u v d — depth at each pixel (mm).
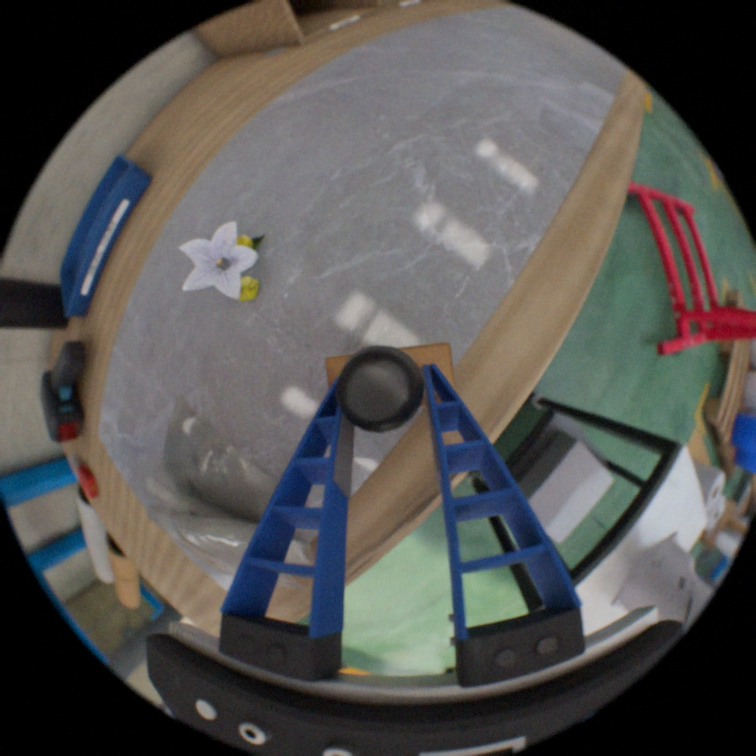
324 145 132
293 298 142
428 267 132
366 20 109
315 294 140
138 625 463
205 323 150
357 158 131
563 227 122
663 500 205
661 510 206
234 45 108
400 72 118
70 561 302
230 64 135
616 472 581
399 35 109
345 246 136
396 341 137
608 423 412
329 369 119
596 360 823
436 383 95
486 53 102
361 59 119
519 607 930
